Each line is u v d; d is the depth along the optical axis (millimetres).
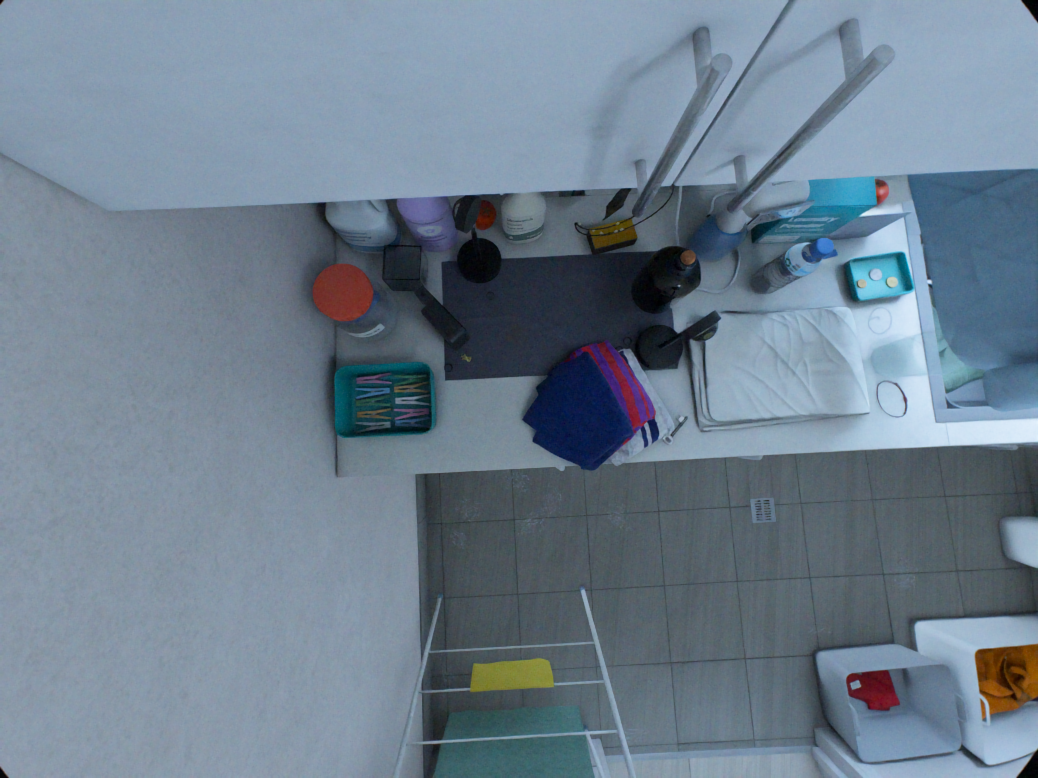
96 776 398
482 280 974
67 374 390
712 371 953
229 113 312
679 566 1806
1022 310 695
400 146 356
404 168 385
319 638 836
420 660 1620
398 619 1365
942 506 1835
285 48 262
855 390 931
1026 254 696
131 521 446
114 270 441
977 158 417
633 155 383
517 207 854
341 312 806
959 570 1810
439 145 357
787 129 359
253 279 679
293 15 243
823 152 393
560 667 1763
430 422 958
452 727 1256
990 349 736
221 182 392
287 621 726
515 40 264
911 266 1002
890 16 262
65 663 378
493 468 951
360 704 1024
